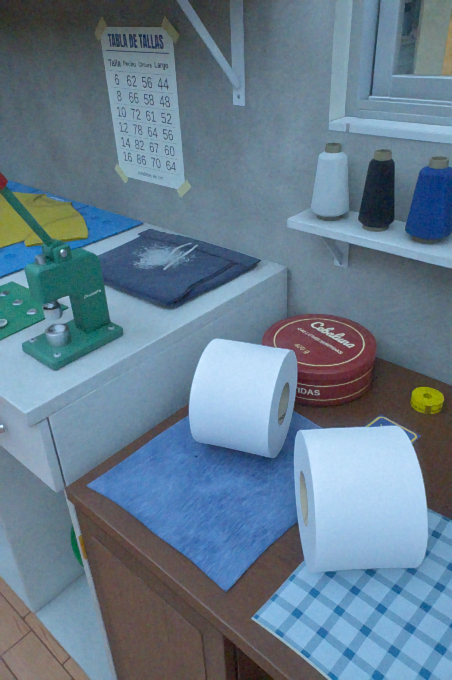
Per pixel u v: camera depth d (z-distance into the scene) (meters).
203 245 1.113
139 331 0.873
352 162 0.880
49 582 1.351
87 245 1.186
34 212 1.349
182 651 0.688
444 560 0.620
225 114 1.009
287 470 0.743
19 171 1.599
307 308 1.070
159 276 1.009
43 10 1.234
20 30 1.319
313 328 0.926
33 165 1.533
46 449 0.762
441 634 0.552
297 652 0.543
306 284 1.047
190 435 0.810
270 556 0.634
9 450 0.872
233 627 0.567
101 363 0.802
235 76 0.945
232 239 1.130
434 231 0.760
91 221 1.292
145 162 1.208
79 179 1.408
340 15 0.813
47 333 0.809
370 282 0.949
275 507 0.691
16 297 0.986
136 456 0.778
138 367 0.841
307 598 0.588
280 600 0.587
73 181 1.431
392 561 0.560
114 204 1.351
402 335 0.949
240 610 0.582
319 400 0.845
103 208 1.391
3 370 0.799
